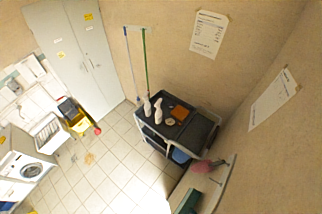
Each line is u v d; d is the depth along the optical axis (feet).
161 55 3.021
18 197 1.687
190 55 2.491
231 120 2.666
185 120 3.180
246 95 2.242
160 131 2.901
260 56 1.550
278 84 1.075
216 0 1.353
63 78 3.137
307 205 0.198
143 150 5.112
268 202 0.434
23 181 2.100
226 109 2.897
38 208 2.124
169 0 1.768
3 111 1.830
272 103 1.074
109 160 4.577
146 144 5.333
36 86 3.005
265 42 1.344
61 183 3.326
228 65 2.087
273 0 0.850
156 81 4.008
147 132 4.080
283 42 1.139
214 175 1.632
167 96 3.778
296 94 0.681
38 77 2.771
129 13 2.513
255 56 1.612
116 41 3.758
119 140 5.328
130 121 6.152
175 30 2.236
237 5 1.229
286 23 0.936
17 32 1.505
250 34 1.426
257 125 1.226
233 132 2.042
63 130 4.016
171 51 2.728
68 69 3.167
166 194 3.843
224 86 2.486
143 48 2.966
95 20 3.037
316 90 0.446
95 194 3.431
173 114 3.216
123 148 5.071
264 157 0.777
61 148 4.471
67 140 4.850
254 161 0.891
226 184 1.095
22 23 1.510
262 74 1.721
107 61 4.598
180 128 2.997
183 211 1.173
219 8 1.428
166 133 2.873
